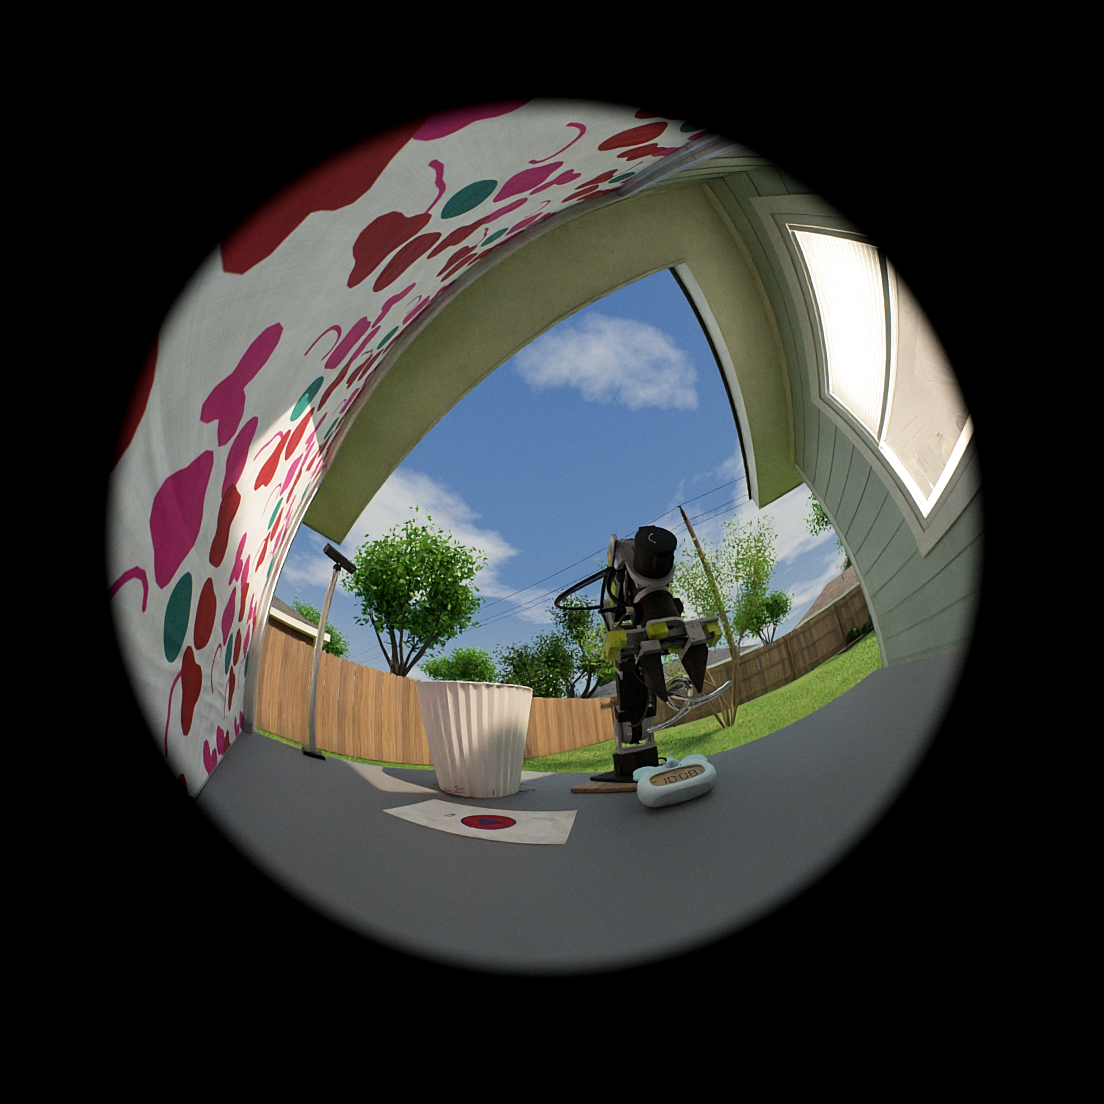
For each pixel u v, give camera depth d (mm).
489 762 422
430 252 160
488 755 429
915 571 336
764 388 1287
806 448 1380
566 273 867
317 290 70
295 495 487
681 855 89
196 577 75
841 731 133
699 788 223
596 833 189
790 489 2077
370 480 1751
